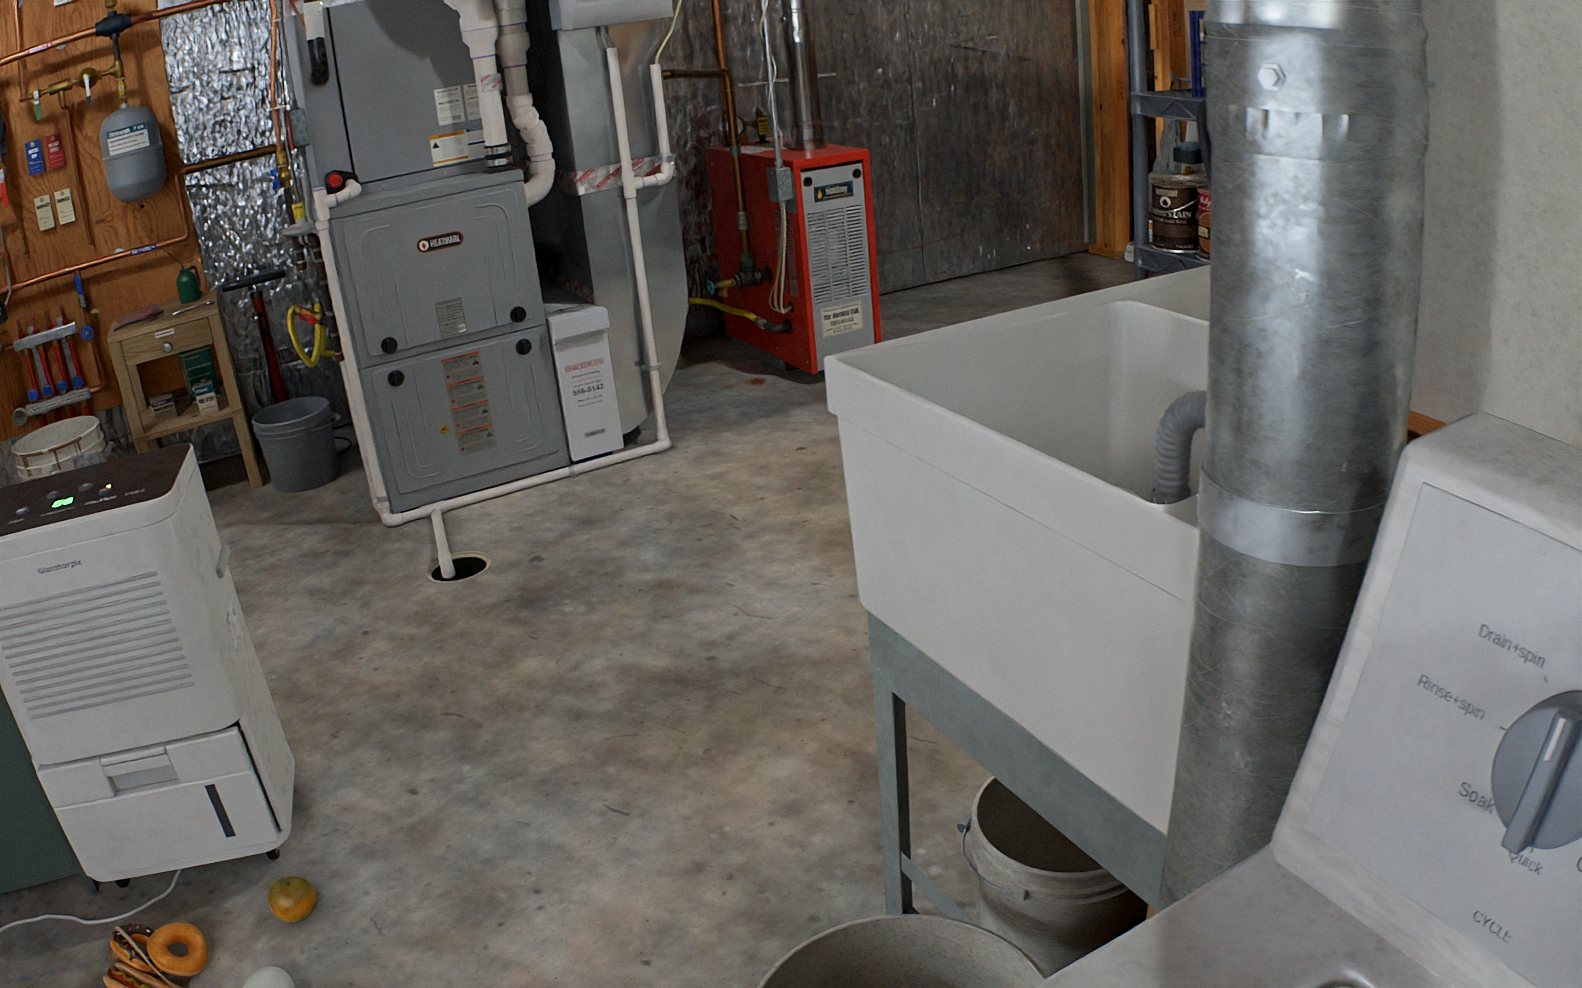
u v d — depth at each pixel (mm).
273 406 3497
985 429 1029
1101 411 1482
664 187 3228
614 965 1584
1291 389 473
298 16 2666
